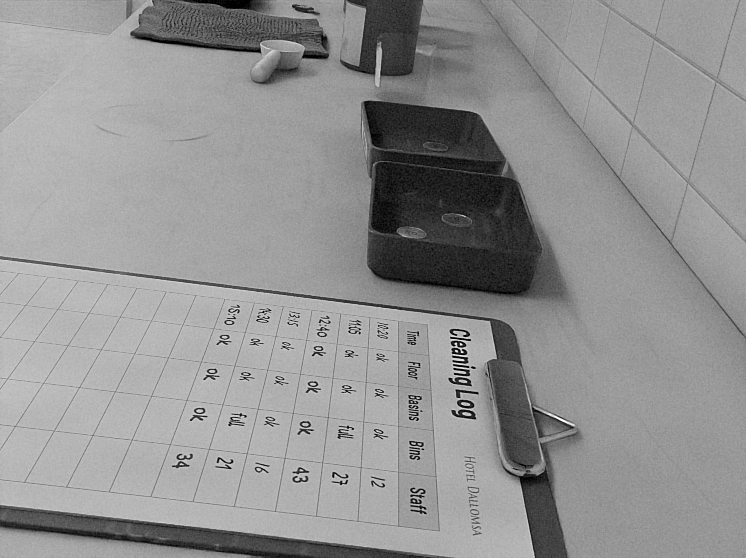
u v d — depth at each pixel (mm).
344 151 847
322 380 486
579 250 704
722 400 529
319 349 514
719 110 677
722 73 679
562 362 545
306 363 499
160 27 1180
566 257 689
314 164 804
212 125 866
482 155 849
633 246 726
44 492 382
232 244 634
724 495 448
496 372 502
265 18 1326
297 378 484
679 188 733
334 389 479
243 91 985
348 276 612
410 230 682
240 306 547
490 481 427
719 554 409
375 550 378
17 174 697
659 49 808
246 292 564
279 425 445
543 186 830
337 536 381
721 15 691
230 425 440
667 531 418
